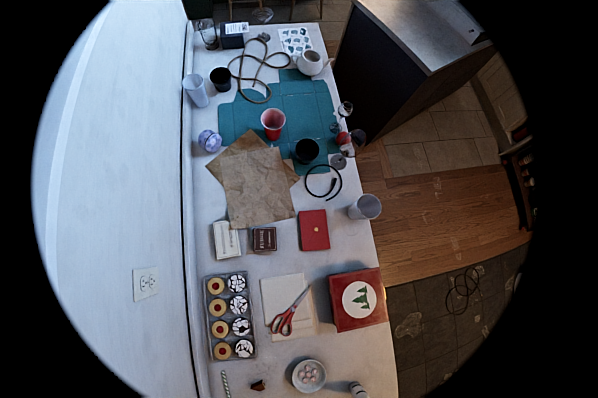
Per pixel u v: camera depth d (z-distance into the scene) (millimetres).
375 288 736
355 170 923
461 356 1375
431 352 1391
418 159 1801
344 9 2276
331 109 995
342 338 745
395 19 1010
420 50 957
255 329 741
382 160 1780
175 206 740
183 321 657
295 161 917
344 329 696
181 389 532
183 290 702
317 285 792
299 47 1094
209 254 803
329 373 709
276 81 1026
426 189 1731
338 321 702
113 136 439
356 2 1051
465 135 1902
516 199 1756
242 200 862
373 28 1066
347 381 703
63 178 296
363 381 703
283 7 2230
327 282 778
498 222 1685
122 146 471
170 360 523
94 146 377
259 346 726
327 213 867
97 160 383
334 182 891
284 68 1051
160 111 693
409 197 1704
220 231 803
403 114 1426
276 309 763
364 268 804
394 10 1032
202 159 902
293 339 738
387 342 745
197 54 1054
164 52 749
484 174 1802
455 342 1409
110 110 432
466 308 1476
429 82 1069
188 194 805
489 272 1565
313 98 1007
